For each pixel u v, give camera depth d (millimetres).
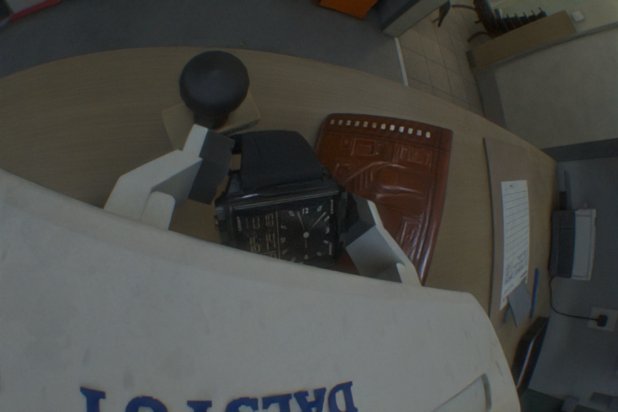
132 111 128
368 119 159
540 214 410
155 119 135
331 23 1115
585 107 864
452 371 56
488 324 88
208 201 75
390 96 212
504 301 312
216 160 65
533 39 1054
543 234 425
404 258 92
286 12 1011
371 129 157
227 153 69
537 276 390
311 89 179
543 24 913
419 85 1367
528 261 361
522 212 339
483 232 277
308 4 1061
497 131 310
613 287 326
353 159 156
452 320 72
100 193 120
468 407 53
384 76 1245
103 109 119
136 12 712
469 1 2004
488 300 291
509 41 1261
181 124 126
